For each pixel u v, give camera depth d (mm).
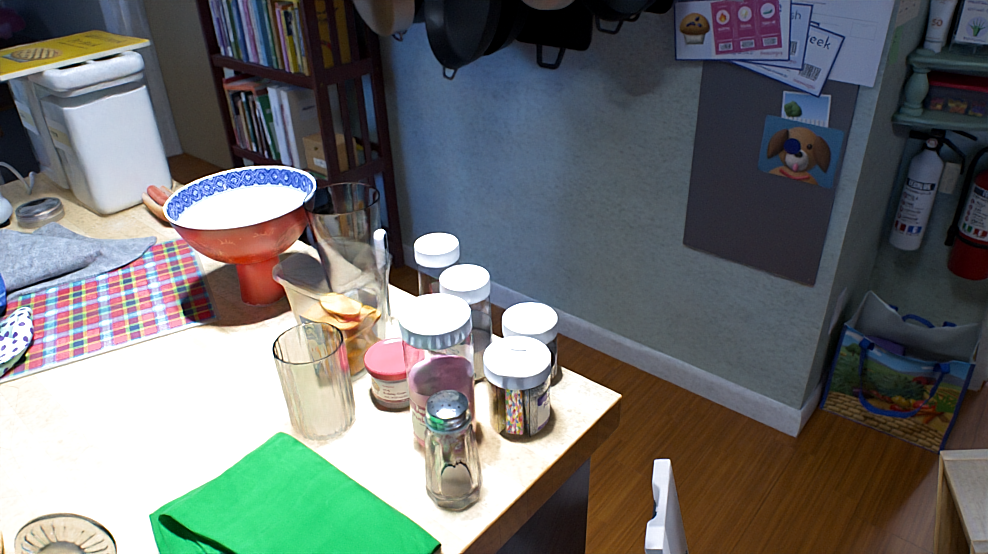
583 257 2162
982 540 690
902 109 1597
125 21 3593
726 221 1766
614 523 1673
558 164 2072
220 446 661
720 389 2004
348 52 2340
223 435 674
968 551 850
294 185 892
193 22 3322
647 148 1846
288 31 2224
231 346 801
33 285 922
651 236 1957
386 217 2774
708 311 1934
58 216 1113
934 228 1937
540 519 711
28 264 912
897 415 1788
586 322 2267
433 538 549
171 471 634
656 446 1890
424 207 2585
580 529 809
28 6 4559
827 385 1944
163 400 721
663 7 1528
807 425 1936
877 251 2073
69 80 999
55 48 1105
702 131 1706
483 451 646
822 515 1666
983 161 1785
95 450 659
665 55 1699
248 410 705
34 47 1123
